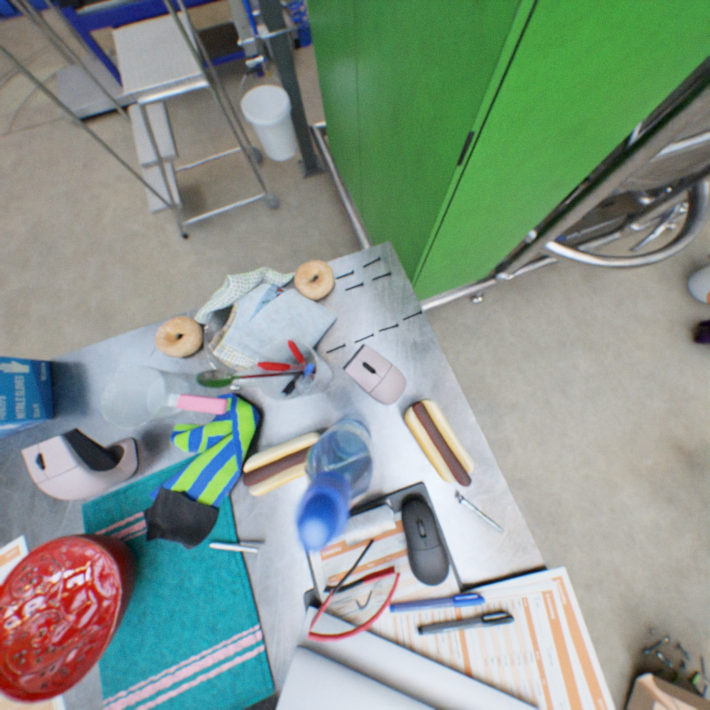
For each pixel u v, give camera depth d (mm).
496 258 890
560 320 1363
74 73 1826
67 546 294
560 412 1241
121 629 304
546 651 288
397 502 331
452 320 1376
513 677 283
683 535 1100
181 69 923
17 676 251
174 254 1519
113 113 1839
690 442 1195
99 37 2069
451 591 304
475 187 454
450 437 319
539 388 1273
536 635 292
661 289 1398
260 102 1244
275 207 1573
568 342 1331
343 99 784
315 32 806
